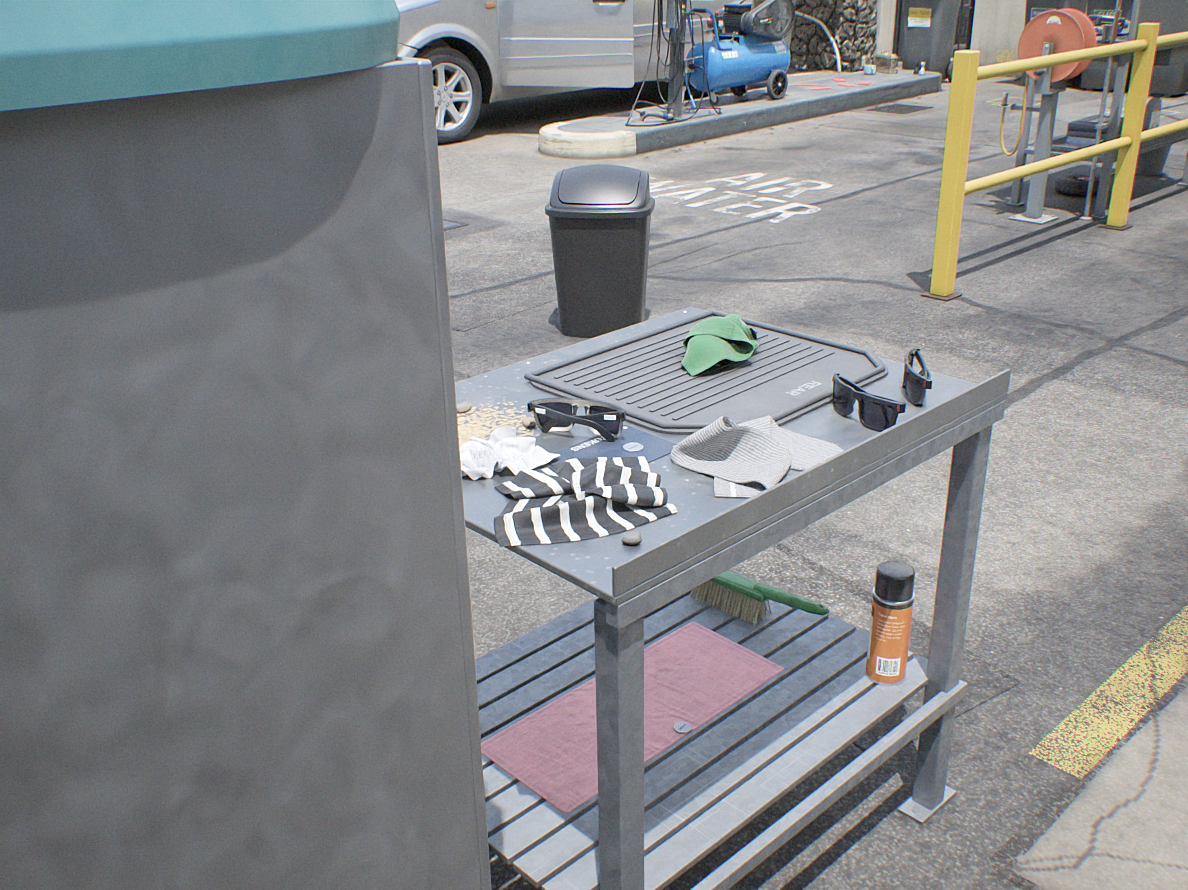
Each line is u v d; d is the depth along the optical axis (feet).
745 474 4.686
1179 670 7.669
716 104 29.199
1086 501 9.954
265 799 3.195
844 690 6.139
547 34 27.181
